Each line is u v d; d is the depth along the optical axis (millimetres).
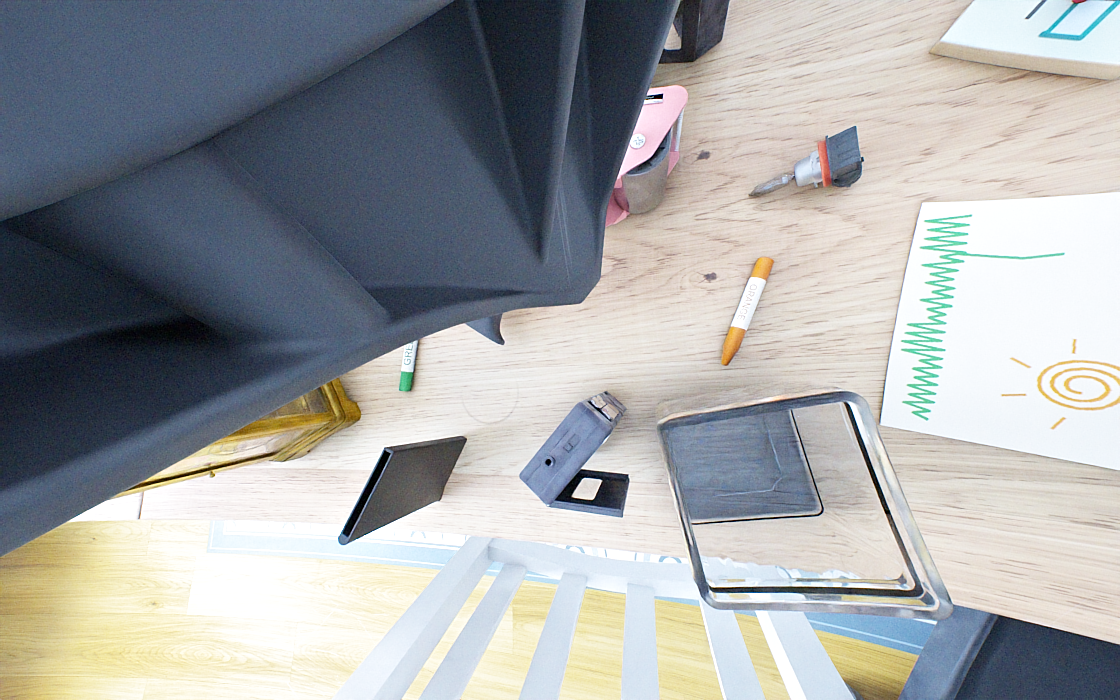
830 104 259
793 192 260
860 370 242
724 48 280
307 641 1252
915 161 244
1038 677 636
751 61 275
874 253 245
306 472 365
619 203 283
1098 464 215
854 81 256
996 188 233
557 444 181
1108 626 214
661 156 229
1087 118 227
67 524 1580
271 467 377
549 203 58
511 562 480
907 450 234
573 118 63
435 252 50
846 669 849
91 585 1519
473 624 388
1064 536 217
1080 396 218
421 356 338
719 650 351
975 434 226
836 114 257
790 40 269
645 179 238
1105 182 223
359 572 1219
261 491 378
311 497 361
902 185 244
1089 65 225
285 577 1298
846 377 244
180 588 1414
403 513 266
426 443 261
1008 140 234
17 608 1591
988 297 229
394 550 1188
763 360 258
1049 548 218
